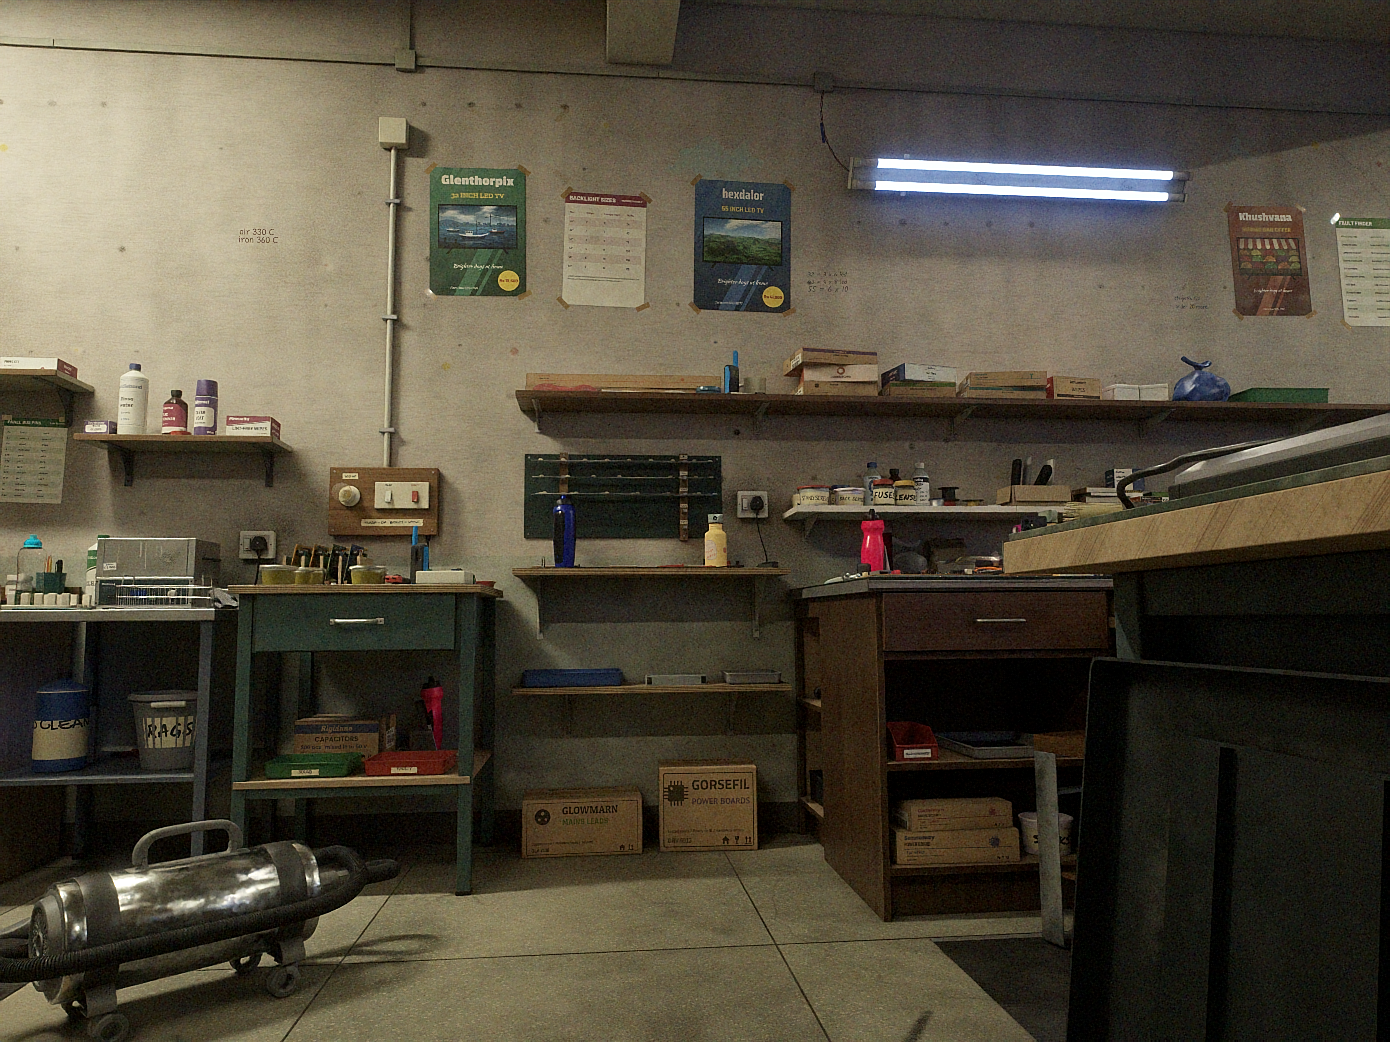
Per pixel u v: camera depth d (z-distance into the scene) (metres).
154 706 2.471
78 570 2.960
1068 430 3.350
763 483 3.216
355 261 3.150
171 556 2.681
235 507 3.028
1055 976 1.841
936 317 3.343
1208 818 0.733
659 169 3.293
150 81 3.141
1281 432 3.435
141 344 3.050
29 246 3.046
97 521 2.981
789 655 3.165
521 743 3.045
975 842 2.247
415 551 2.672
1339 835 0.606
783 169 3.340
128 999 1.772
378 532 3.022
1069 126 3.473
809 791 3.109
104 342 3.039
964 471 3.295
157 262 3.082
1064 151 3.461
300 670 2.943
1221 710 0.711
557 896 2.409
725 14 3.378
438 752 2.652
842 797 2.548
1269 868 0.663
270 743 2.919
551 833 2.806
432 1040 1.587
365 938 2.102
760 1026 1.631
